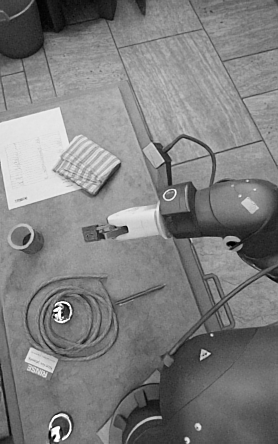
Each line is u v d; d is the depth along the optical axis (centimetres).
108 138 79.0
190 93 153.6
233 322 66.3
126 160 76.9
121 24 169.7
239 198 38.1
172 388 28.7
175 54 162.4
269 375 24.1
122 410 56.8
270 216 37.1
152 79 156.4
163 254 68.9
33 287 66.2
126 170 75.9
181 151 142.2
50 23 163.5
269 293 120.9
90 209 72.4
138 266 68.0
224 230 40.6
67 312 62.2
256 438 23.8
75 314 64.4
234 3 176.2
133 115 83.4
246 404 24.2
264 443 23.8
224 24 170.4
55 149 77.7
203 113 149.5
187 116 148.9
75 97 85.3
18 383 59.9
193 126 146.9
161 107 150.5
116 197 73.5
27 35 148.4
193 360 28.9
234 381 25.4
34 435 56.9
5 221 71.2
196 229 42.7
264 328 28.8
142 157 77.2
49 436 53.1
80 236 70.2
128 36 166.6
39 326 63.0
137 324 63.9
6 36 143.8
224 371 26.3
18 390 59.5
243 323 117.0
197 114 149.3
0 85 154.7
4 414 93.3
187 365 28.9
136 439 45.2
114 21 170.5
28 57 160.9
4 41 147.1
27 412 58.2
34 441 56.6
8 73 157.3
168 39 166.0
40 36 157.9
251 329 29.5
